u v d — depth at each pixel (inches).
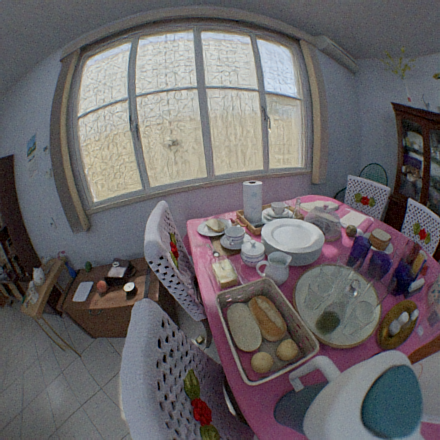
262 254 20.08
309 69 32.31
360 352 6.90
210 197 45.79
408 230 21.08
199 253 24.43
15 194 15.11
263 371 8.13
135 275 35.57
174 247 24.76
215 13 13.80
